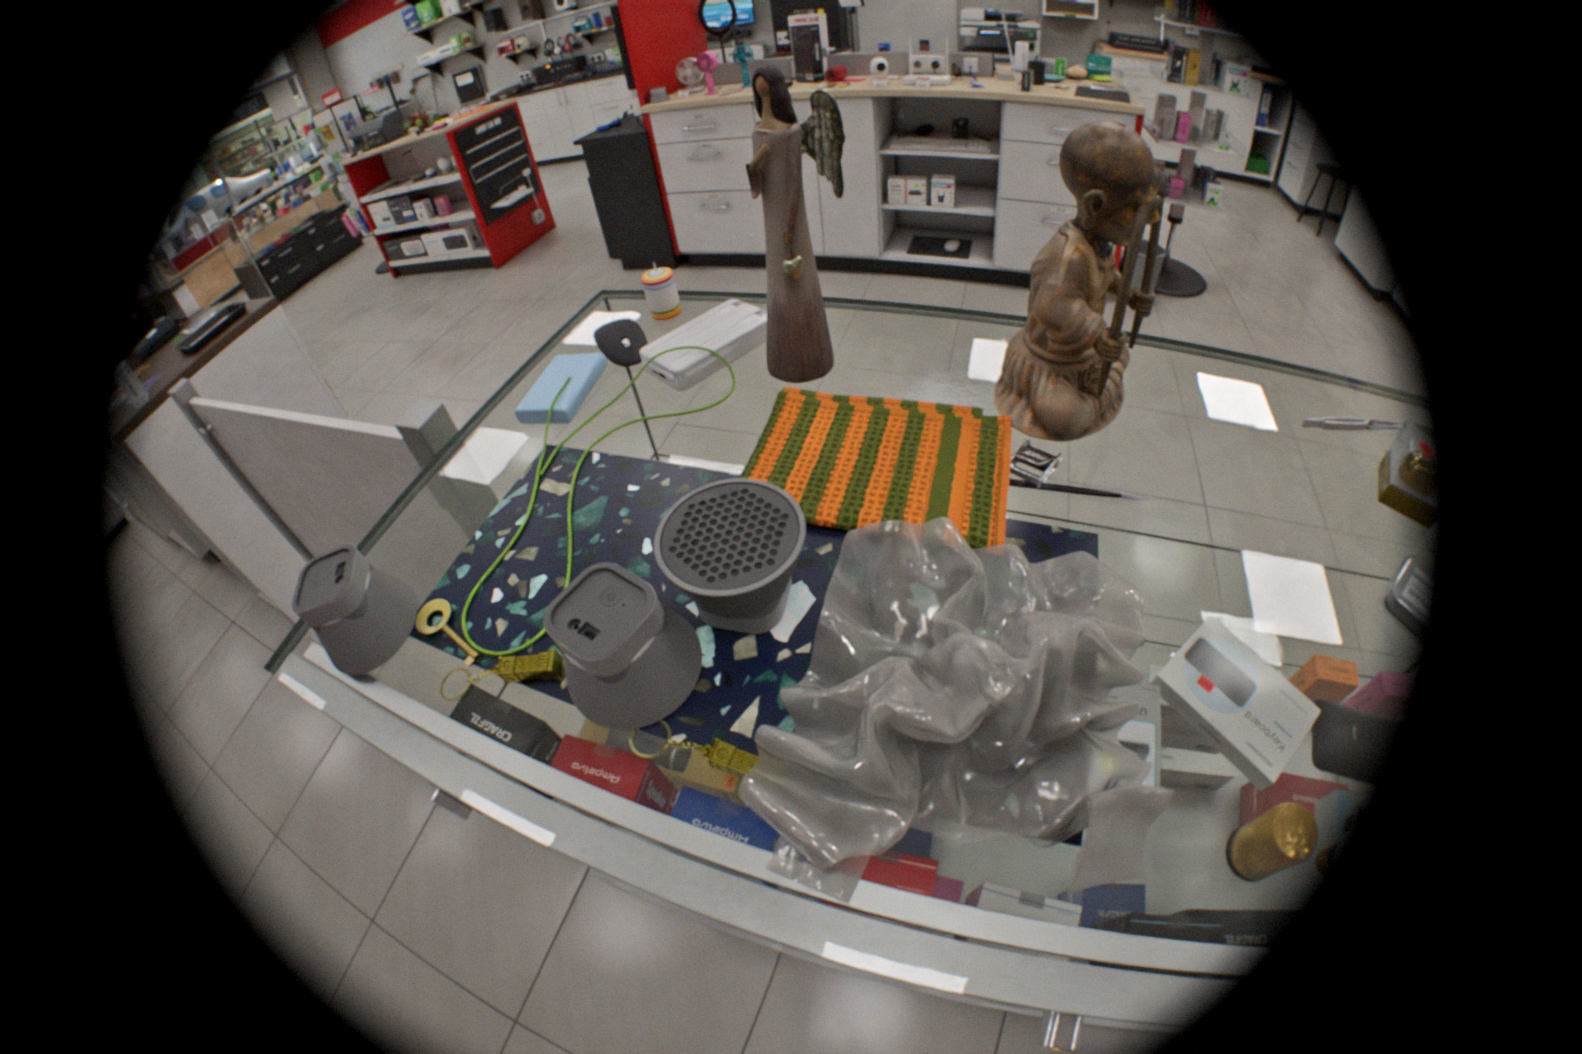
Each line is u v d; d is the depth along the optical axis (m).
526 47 5.085
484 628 0.440
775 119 0.437
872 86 2.187
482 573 0.480
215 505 1.266
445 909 1.100
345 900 1.105
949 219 2.841
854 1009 0.915
